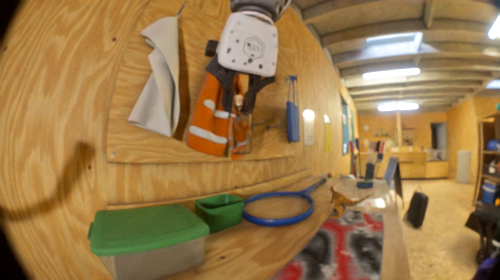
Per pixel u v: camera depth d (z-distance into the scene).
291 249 0.280
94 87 0.243
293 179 0.960
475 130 1.250
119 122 0.300
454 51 0.732
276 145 0.835
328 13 1.191
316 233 0.340
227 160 0.582
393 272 0.124
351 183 0.849
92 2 0.156
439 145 3.649
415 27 0.894
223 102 0.247
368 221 0.347
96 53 0.229
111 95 0.286
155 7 0.333
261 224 0.403
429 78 1.739
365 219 0.365
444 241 0.465
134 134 0.334
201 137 0.427
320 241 0.297
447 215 0.793
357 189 0.706
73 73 0.183
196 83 0.487
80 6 0.127
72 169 0.189
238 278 0.188
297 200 0.590
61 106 0.165
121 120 0.305
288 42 1.051
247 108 0.269
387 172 2.028
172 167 0.428
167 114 0.336
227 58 0.207
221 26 0.561
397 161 1.717
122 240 0.125
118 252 0.103
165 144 0.405
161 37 0.302
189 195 0.463
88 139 0.235
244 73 0.275
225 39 0.199
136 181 0.336
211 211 0.335
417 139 4.069
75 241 0.136
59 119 0.162
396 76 2.307
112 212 0.184
